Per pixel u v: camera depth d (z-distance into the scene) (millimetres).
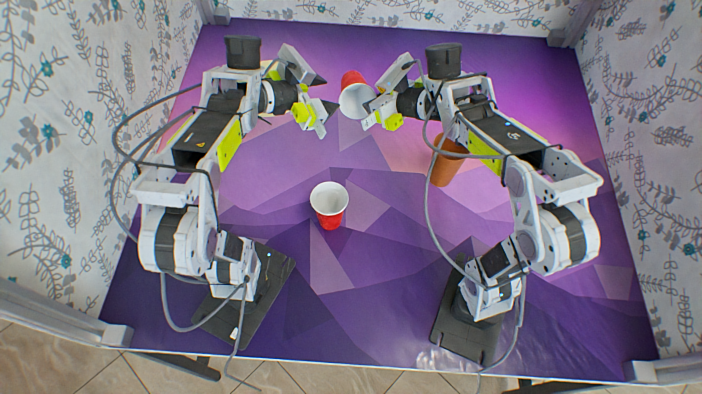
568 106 1141
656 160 872
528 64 1215
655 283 851
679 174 807
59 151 694
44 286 681
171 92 1086
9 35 581
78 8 716
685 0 820
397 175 1018
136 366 1556
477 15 1219
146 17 938
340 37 1249
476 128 604
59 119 689
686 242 778
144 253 488
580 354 827
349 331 837
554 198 468
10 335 1596
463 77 651
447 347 817
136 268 888
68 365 1551
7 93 584
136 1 893
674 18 847
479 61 1216
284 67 791
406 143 1066
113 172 852
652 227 871
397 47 1235
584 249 500
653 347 837
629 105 973
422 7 1207
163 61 1031
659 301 837
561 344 835
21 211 623
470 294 762
